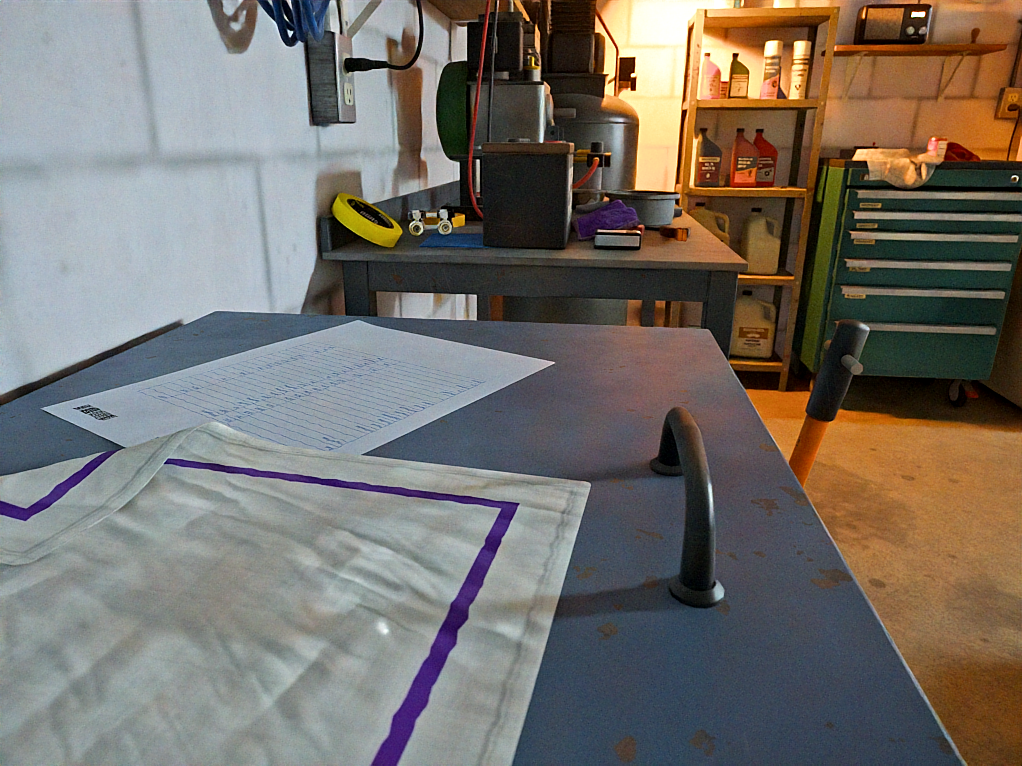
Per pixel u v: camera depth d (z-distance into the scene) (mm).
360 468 370
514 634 246
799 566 289
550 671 231
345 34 1101
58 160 537
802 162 3086
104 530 310
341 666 231
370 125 1267
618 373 528
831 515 2082
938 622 1620
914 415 2854
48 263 532
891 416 2841
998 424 2768
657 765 196
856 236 2659
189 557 290
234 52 787
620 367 542
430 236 1212
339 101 993
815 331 2878
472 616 255
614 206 1248
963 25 2851
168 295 685
